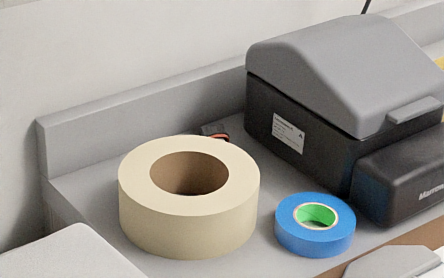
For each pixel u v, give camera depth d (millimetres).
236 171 739
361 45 790
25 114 770
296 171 828
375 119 740
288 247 724
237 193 711
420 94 769
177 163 768
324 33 795
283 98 800
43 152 782
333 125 761
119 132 822
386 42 803
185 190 787
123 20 789
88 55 783
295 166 820
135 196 701
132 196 701
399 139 780
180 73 866
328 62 761
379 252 709
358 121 728
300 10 936
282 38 802
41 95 771
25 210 823
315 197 760
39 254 482
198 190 786
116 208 764
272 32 924
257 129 851
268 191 797
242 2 874
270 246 729
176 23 832
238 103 910
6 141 770
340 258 720
